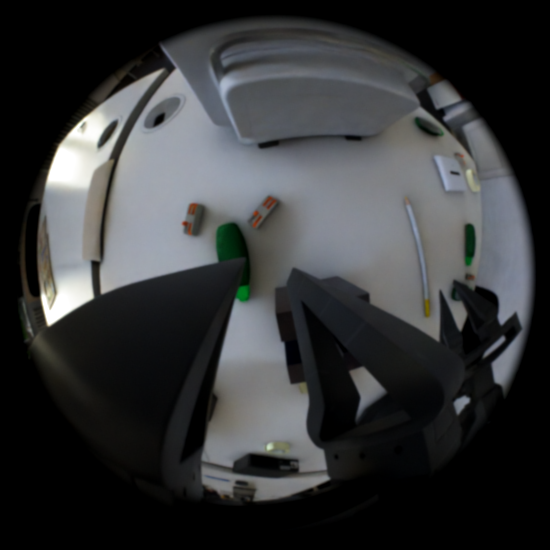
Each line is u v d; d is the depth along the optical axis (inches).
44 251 6.14
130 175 6.42
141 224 7.03
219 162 6.58
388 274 7.57
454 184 5.78
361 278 7.60
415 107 2.31
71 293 7.48
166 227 7.10
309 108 3.74
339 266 7.49
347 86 2.34
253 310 7.85
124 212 6.84
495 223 16.38
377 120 4.12
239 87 2.29
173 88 5.06
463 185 5.69
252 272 7.53
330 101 3.26
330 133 5.82
